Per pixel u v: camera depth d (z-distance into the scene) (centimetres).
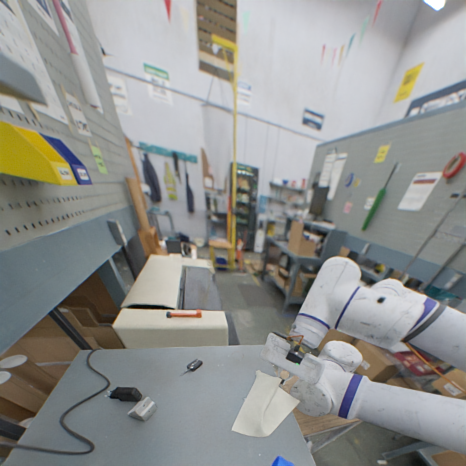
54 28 62.1
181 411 47.2
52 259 50.5
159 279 92.5
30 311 42.5
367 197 194.0
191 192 482.6
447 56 325.4
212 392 53.1
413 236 156.4
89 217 70.3
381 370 164.4
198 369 58.8
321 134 458.2
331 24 349.8
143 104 371.9
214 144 265.5
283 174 500.5
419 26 358.1
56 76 60.7
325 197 235.4
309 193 280.9
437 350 39.6
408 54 380.2
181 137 414.4
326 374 51.4
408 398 39.7
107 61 330.6
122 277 307.1
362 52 380.7
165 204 495.2
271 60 365.2
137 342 71.2
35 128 49.9
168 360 59.7
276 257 377.9
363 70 398.2
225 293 324.5
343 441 148.4
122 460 37.3
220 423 46.4
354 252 234.0
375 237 190.2
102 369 53.0
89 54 84.9
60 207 55.8
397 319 30.9
